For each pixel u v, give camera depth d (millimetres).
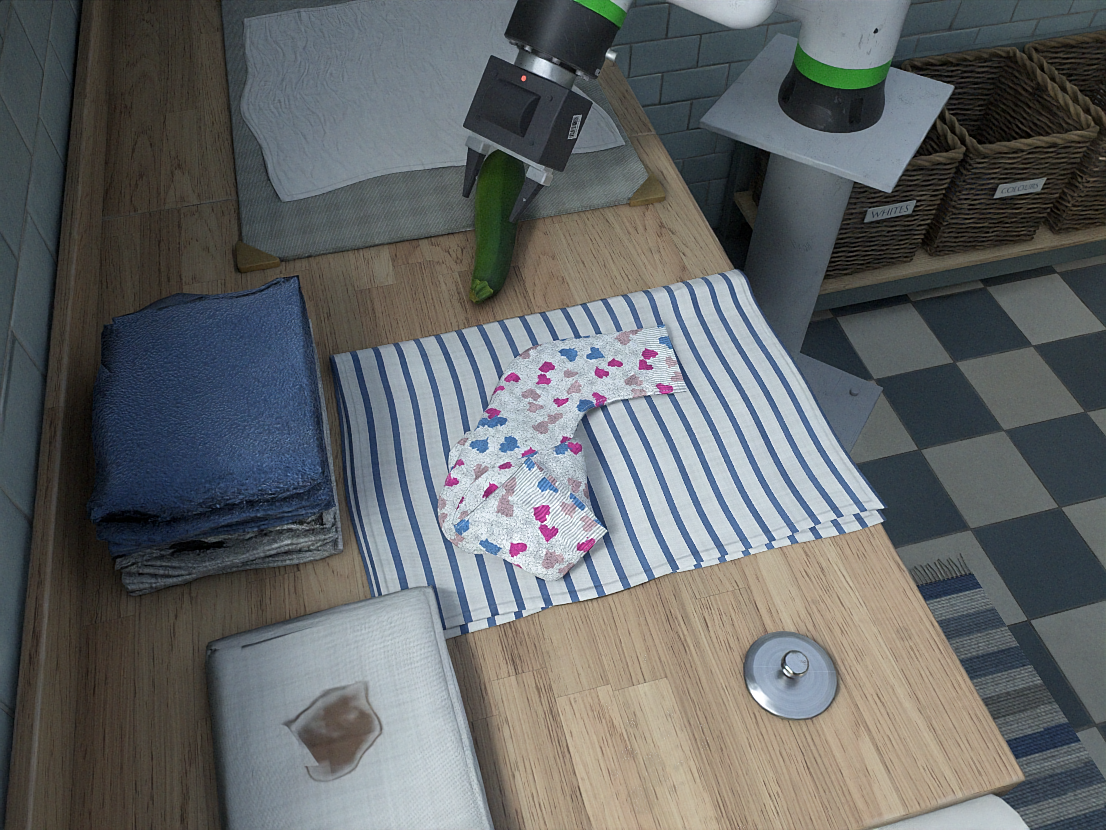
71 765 633
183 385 739
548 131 882
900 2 1210
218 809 620
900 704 668
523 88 891
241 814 592
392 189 1023
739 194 2219
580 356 861
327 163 1051
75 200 925
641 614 711
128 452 690
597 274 949
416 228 982
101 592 720
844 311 2185
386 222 988
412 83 1154
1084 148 1913
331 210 1000
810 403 839
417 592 698
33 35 965
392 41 1216
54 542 683
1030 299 2213
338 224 986
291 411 727
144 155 1071
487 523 714
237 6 1271
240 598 718
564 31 854
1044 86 2001
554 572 713
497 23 1246
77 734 651
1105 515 1832
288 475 680
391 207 1004
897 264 2067
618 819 617
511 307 919
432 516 762
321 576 730
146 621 705
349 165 1049
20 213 821
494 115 895
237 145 1072
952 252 2082
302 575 731
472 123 925
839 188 1437
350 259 962
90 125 1028
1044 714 1574
